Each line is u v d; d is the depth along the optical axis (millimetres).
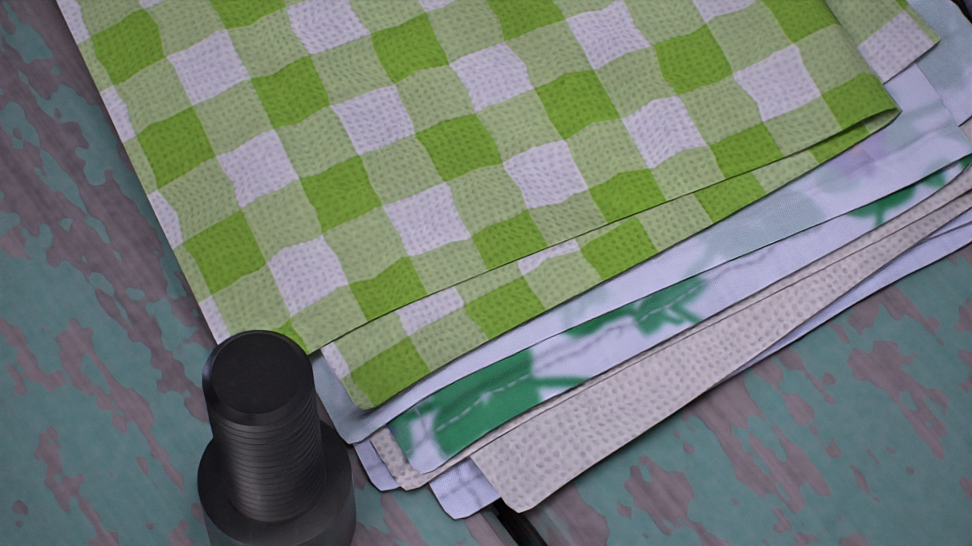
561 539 523
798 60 552
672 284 535
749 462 531
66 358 542
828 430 534
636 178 542
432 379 526
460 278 530
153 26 561
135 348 543
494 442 525
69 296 549
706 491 528
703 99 551
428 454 523
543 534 526
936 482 529
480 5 562
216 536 507
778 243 541
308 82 553
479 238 535
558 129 548
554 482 520
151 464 530
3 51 578
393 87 552
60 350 543
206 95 553
